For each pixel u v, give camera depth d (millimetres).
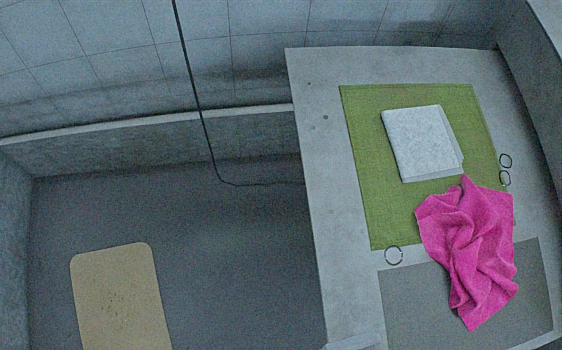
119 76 1048
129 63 1004
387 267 673
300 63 835
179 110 1266
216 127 1403
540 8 694
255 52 1046
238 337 1378
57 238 1478
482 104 824
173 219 1543
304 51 849
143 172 1614
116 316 1367
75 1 753
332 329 628
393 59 856
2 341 1091
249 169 1642
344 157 752
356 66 840
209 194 1592
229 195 1594
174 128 1369
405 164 736
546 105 713
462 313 623
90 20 822
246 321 1404
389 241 689
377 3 903
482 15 945
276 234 1541
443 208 695
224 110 1249
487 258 650
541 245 696
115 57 969
